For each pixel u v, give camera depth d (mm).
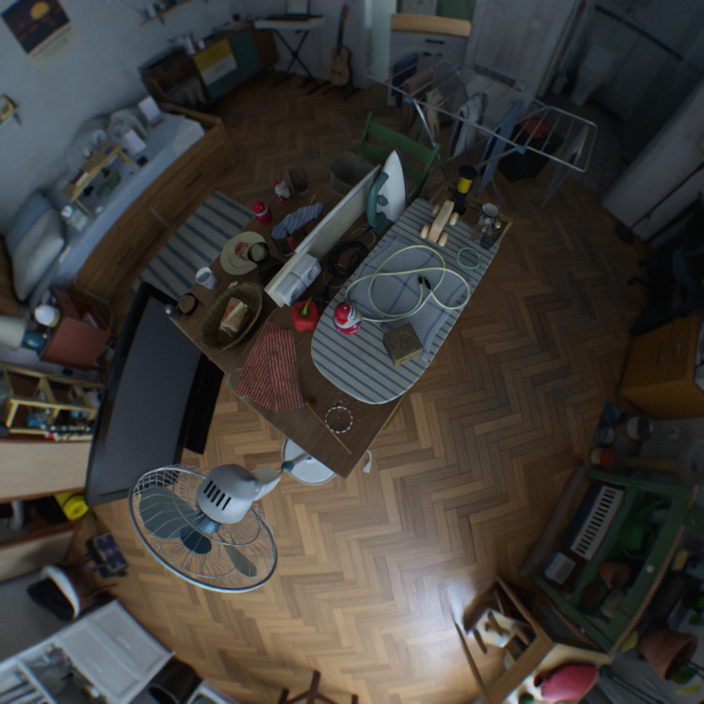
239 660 989
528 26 1193
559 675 494
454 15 2404
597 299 1757
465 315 1699
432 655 1062
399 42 1706
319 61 2339
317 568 1250
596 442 1462
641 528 848
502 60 1532
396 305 705
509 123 1023
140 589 1085
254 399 711
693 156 1135
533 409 1533
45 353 999
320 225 726
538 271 1806
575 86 2444
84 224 1281
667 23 1209
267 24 1770
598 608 821
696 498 638
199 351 1449
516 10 1131
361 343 676
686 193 1371
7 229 1225
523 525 1327
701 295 1063
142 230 1658
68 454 988
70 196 1075
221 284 934
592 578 885
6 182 1031
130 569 1125
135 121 1363
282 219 1017
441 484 1411
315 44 2142
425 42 1691
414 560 1277
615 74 2201
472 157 2127
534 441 1477
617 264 1858
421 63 1888
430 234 720
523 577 1222
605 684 447
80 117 1369
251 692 893
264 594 1177
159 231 1806
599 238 1925
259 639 1065
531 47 1320
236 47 1962
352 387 645
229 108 2395
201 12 1578
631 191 1735
